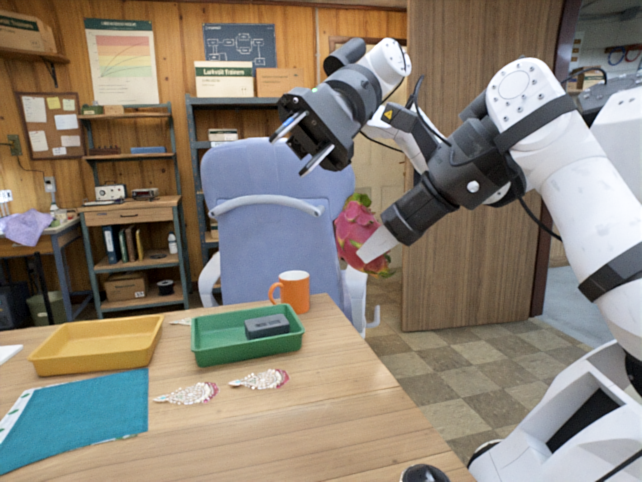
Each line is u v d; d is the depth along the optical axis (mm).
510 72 395
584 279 330
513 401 1765
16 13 2489
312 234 1454
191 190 3167
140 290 2857
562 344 2246
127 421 604
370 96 556
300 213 1433
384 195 3590
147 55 2871
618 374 663
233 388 691
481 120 445
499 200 672
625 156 523
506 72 398
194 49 2940
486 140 418
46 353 779
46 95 2767
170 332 919
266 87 2785
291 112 501
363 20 3187
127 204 2606
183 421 609
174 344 860
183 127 3047
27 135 2789
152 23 2833
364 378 707
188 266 3233
